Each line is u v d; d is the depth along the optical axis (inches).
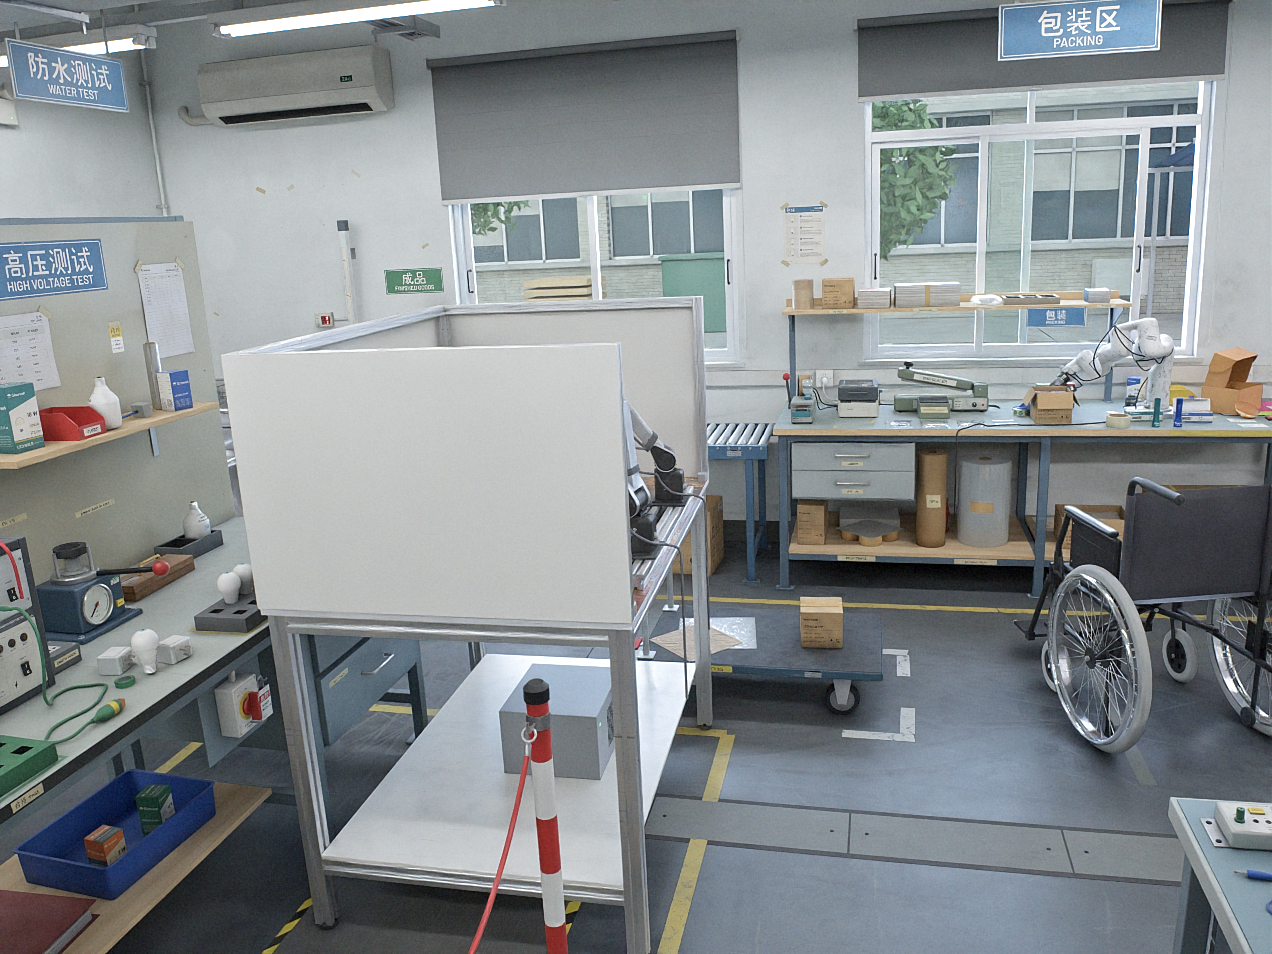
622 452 80.50
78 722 80.16
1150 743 127.50
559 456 81.69
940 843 109.67
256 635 97.37
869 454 177.17
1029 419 177.10
